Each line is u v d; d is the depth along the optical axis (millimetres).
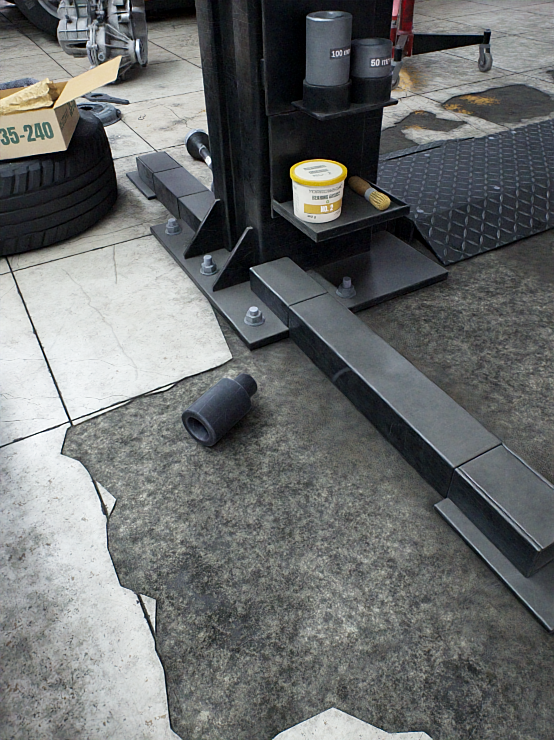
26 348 1190
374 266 1363
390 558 809
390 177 1646
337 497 890
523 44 3108
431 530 841
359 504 879
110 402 1060
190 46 3287
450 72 2719
